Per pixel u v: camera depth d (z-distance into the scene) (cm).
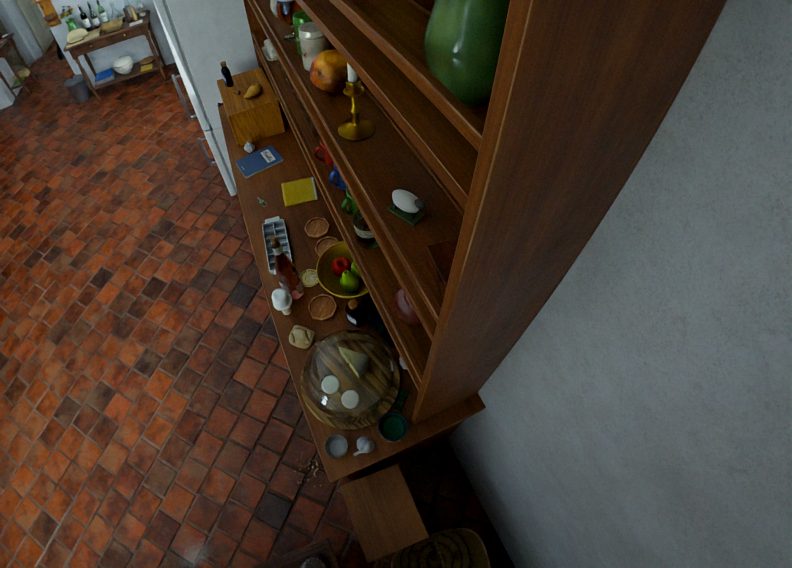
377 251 110.8
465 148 38.5
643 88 29.2
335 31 56.0
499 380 100.6
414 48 52.3
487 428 123.2
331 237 156.9
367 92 102.7
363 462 106.7
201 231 273.2
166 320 228.3
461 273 40.5
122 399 195.0
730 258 33.0
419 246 71.5
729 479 37.7
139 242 266.4
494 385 105.1
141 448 179.2
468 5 33.5
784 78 23.2
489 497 150.8
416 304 64.1
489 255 40.1
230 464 178.5
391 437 109.9
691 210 36.0
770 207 27.7
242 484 172.7
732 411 36.2
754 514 34.4
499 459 121.9
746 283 31.9
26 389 192.2
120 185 304.1
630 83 27.8
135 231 272.5
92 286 241.4
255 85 185.4
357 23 44.0
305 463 181.1
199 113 227.2
